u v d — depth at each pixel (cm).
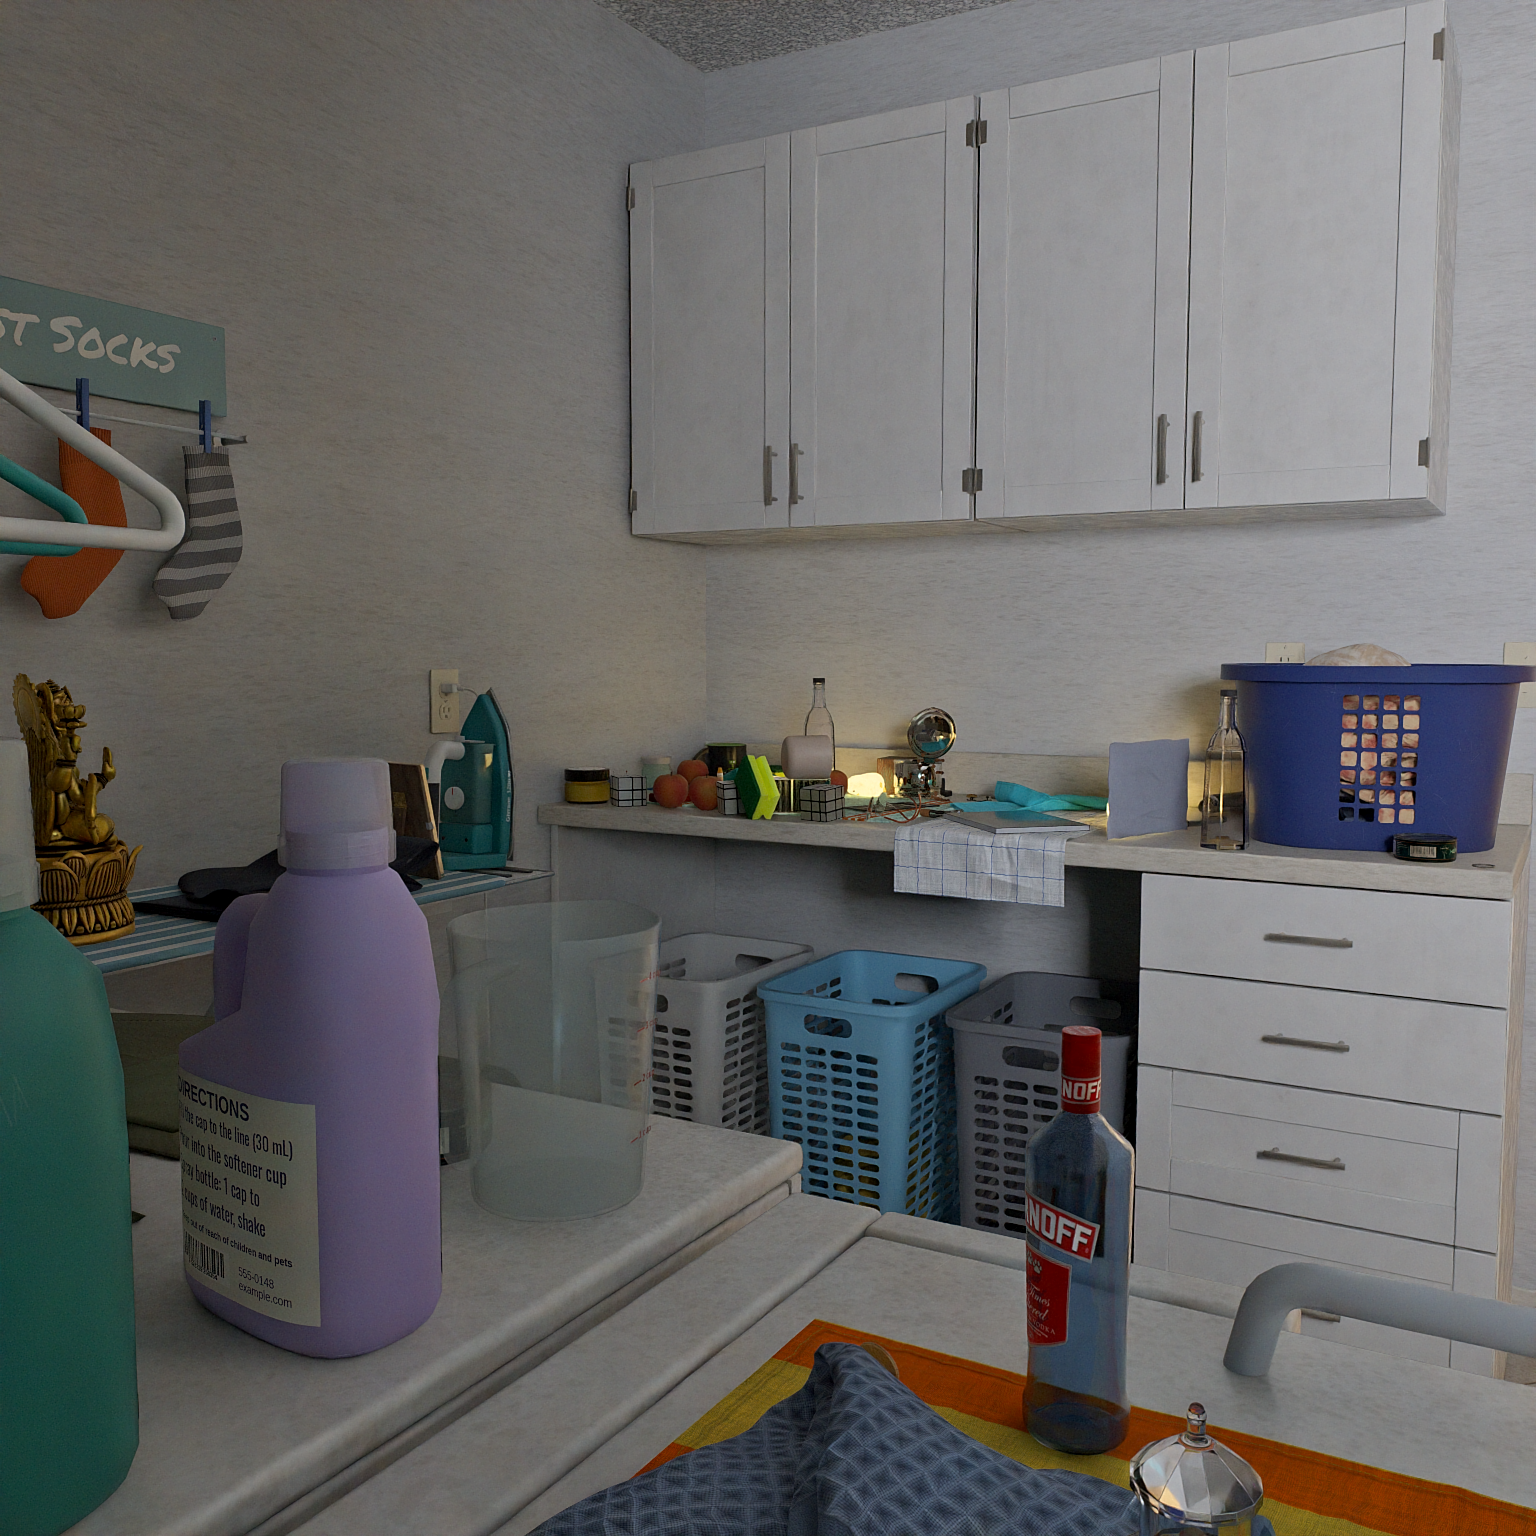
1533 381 243.7
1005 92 253.2
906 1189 258.9
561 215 278.6
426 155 246.4
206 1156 62.1
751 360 283.2
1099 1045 52.8
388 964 59.5
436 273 249.7
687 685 323.9
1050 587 288.3
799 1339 61.6
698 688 327.9
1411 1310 55.4
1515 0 241.2
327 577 231.0
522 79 267.1
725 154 282.2
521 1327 63.9
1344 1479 51.3
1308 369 232.1
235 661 216.1
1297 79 229.9
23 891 48.2
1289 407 233.9
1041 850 227.3
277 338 220.5
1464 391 249.0
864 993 298.3
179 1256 70.1
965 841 233.7
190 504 202.0
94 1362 48.4
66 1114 46.9
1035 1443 53.5
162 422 203.5
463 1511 49.4
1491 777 212.5
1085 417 250.8
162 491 58.3
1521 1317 53.8
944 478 263.9
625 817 268.1
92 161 192.6
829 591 313.2
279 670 223.3
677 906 319.6
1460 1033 201.2
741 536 300.7
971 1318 63.8
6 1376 45.4
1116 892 285.8
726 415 286.9
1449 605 252.5
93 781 162.0
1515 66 241.9
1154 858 219.0
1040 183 251.9
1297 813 218.4
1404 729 210.5
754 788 250.9
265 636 220.7
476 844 224.9
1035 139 251.8
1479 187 245.7
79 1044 47.6
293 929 58.7
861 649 310.3
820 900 319.6
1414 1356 207.8
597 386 290.7
